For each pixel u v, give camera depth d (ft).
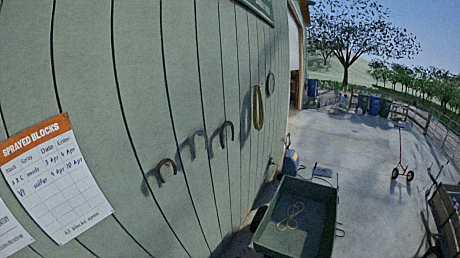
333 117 16.977
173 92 1.987
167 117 1.971
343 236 3.967
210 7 2.210
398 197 4.201
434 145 5.854
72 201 0.883
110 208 1.287
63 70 0.773
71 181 0.907
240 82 3.550
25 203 0.371
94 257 0.944
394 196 4.428
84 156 1.065
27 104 0.497
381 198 4.813
